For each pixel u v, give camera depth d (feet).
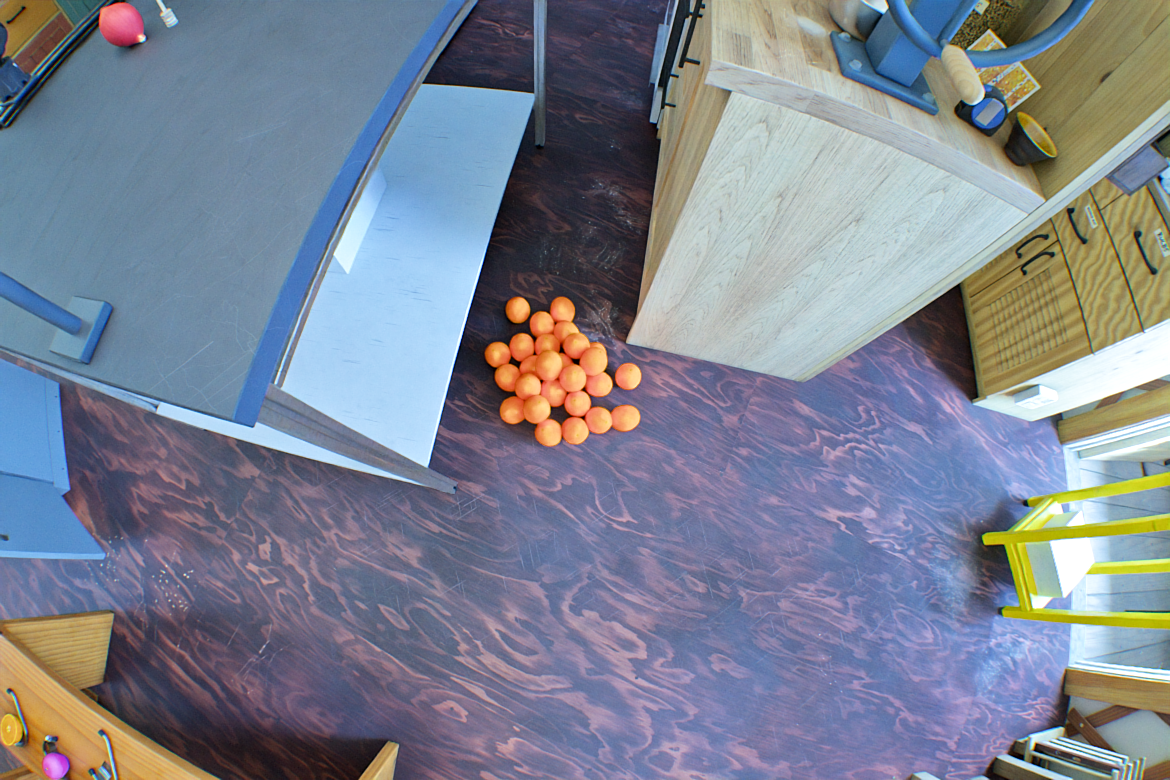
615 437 4.021
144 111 1.273
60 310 0.843
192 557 3.348
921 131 1.541
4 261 1.015
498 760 3.038
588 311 4.421
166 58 1.402
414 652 3.298
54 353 0.895
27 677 1.608
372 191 3.660
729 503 3.879
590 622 3.482
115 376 0.919
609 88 5.621
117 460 3.550
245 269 1.045
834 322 3.155
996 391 3.981
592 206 4.866
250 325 0.993
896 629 3.524
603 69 5.773
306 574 3.427
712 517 3.830
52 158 1.193
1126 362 2.652
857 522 3.871
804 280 2.779
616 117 5.411
